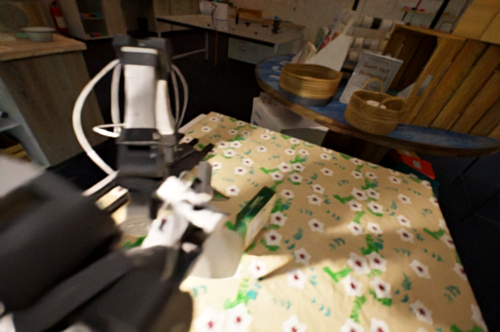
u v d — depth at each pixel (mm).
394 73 1161
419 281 555
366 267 567
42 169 1503
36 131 1374
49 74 1327
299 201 723
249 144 956
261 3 4197
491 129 1189
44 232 142
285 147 971
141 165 388
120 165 381
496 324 1150
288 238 608
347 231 650
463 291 548
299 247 590
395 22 1517
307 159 918
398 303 506
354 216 700
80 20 4065
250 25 3544
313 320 459
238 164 838
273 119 1535
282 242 596
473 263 1427
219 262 420
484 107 1113
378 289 526
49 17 4063
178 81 3356
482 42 949
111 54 4024
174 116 2485
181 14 6140
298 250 582
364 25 1557
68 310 139
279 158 900
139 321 138
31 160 1536
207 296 471
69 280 149
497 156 2656
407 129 1163
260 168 834
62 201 158
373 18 1528
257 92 3387
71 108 1508
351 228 661
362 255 593
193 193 263
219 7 2646
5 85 1175
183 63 4116
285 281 515
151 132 394
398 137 1076
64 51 1327
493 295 1272
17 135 1460
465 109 1130
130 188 399
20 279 128
